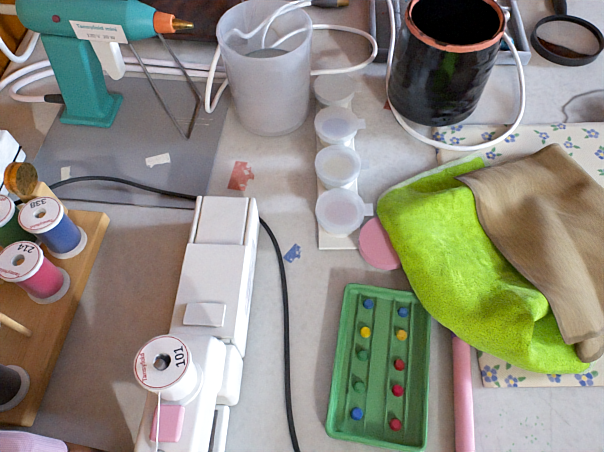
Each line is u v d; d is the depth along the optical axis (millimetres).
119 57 358
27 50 446
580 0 495
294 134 404
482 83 363
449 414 288
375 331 312
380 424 283
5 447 166
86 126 408
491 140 393
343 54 456
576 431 283
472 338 291
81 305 326
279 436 283
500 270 321
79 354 309
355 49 460
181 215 363
